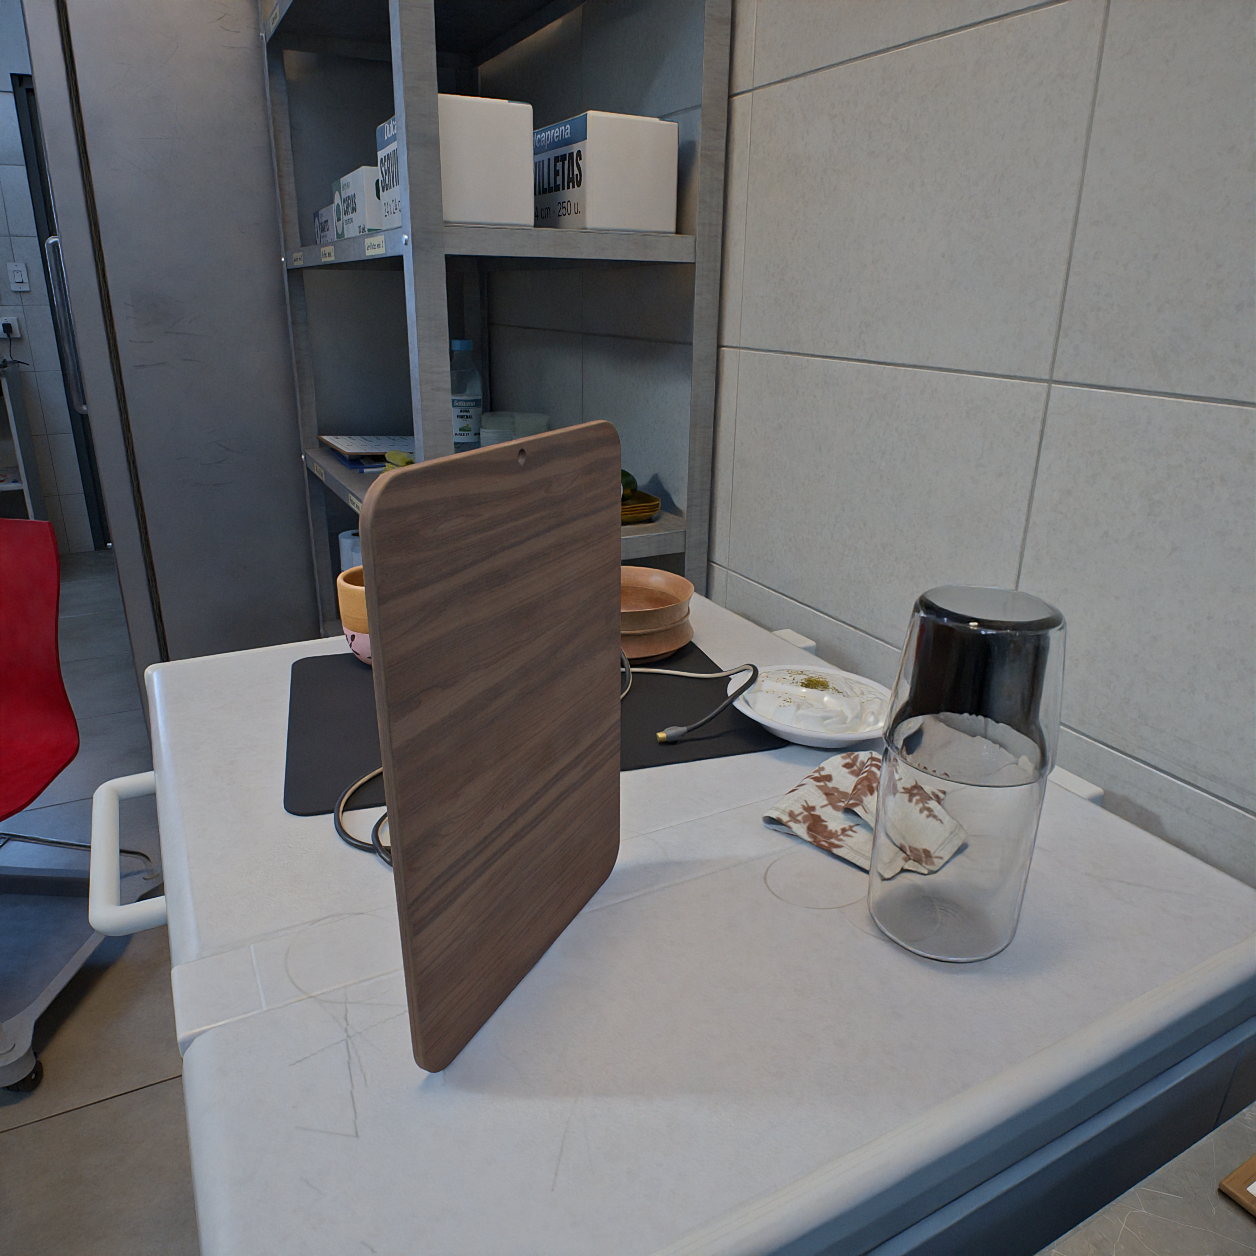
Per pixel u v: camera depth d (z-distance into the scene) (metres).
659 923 0.528
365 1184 0.368
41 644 1.554
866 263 0.905
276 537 1.862
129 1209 1.232
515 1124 0.397
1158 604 0.690
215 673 0.859
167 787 0.666
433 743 0.374
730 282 1.110
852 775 0.665
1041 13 0.695
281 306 1.730
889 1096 0.414
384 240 1.029
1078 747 0.773
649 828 0.623
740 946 0.510
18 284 3.880
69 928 1.687
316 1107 0.403
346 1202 0.360
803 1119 0.401
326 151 1.681
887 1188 0.379
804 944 0.512
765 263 1.045
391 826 0.364
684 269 1.195
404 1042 0.440
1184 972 0.492
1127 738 0.730
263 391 1.763
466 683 0.389
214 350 1.700
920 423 0.875
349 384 1.835
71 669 3.001
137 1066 1.467
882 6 0.833
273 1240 0.344
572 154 1.061
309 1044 0.437
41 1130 1.345
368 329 1.818
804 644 0.978
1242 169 0.588
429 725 0.370
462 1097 0.410
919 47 0.804
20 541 1.544
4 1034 1.365
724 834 0.616
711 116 1.036
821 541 1.034
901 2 0.813
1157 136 0.634
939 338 0.838
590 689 0.500
